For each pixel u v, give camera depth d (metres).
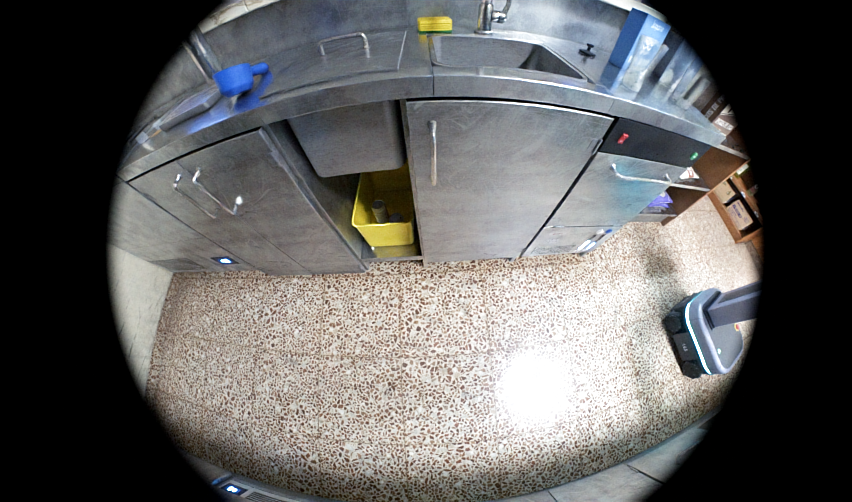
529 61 0.491
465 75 0.290
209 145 0.327
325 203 0.627
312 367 0.865
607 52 0.508
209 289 1.021
